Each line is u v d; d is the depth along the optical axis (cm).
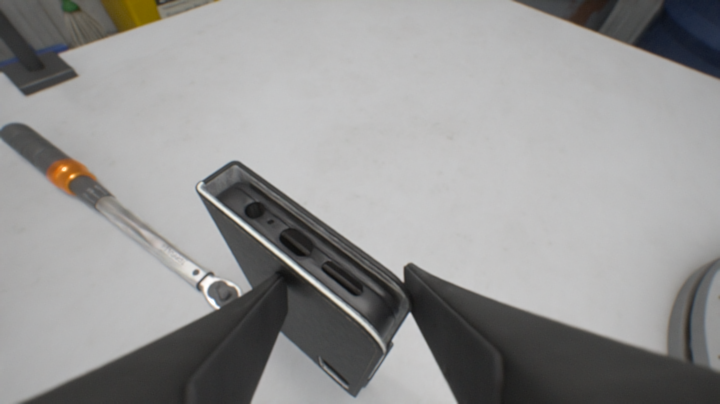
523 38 56.5
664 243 33.0
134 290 26.0
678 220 34.9
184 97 40.3
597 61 53.9
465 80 47.5
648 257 31.8
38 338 23.5
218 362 5.4
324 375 23.6
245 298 8.4
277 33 51.0
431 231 31.6
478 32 56.5
